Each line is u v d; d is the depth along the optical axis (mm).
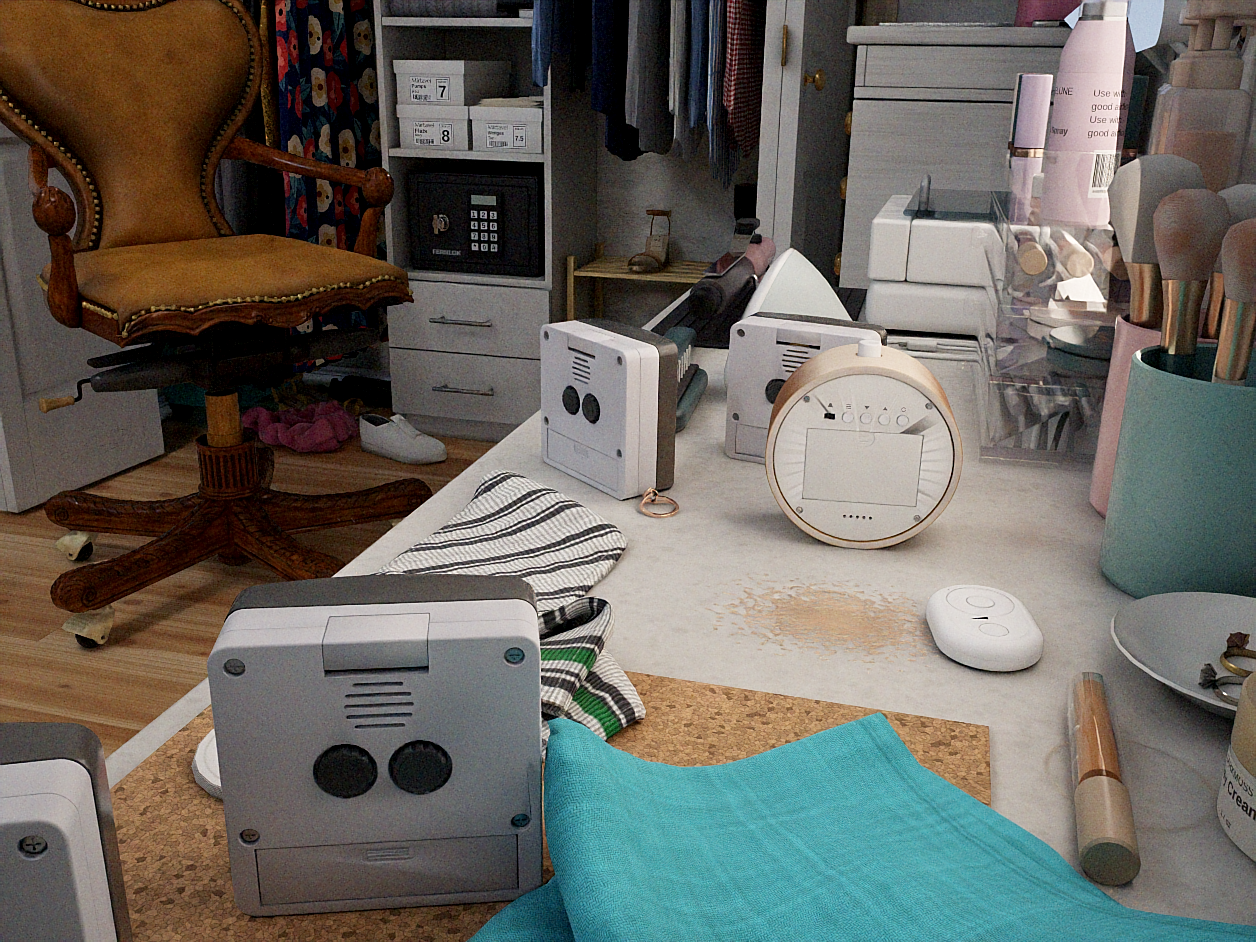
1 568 2323
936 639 459
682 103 2557
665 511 597
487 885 313
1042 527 584
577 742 302
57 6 2037
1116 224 551
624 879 273
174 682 1914
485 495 587
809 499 552
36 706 1838
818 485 549
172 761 375
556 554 534
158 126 2167
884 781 362
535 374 2979
